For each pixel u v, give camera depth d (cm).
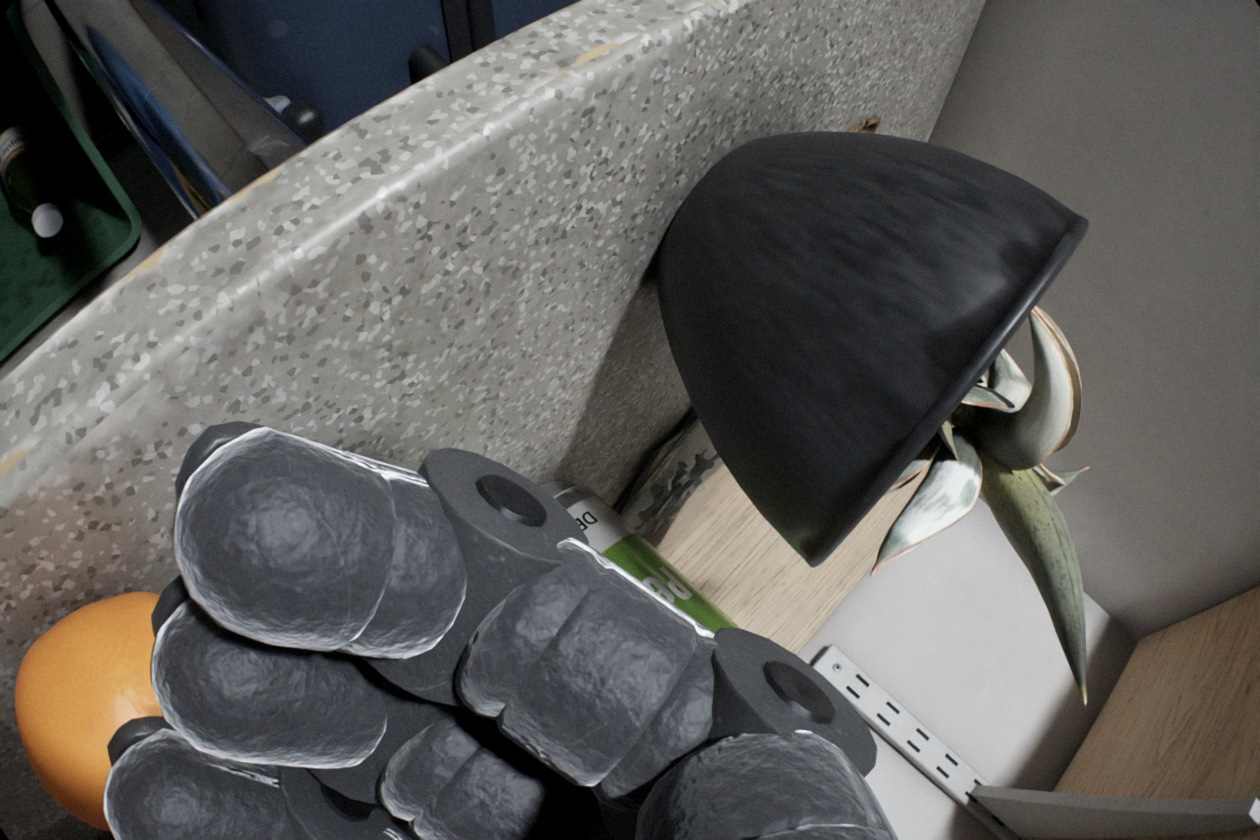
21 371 11.7
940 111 39.8
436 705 6.0
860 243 18.3
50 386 11.6
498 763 6.0
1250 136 25.7
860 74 27.2
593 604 5.2
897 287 17.6
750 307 20.1
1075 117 33.3
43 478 11.1
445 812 5.8
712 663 5.2
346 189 14.0
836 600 54.8
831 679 52.0
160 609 5.4
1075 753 50.4
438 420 21.5
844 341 18.2
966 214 17.8
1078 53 30.6
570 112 16.4
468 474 5.7
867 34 25.1
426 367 19.2
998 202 18.0
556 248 20.1
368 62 36.6
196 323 12.4
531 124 15.7
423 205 15.0
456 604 5.0
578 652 5.0
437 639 5.1
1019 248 17.1
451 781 5.9
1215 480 39.5
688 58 18.3
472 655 5.1
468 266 17.6
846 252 18.5
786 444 19.9
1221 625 41.6
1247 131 25.7
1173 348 37.1
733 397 21.1
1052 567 19.1
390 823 6.7
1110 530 50.3
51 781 11.1
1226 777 29.2
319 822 6.1
